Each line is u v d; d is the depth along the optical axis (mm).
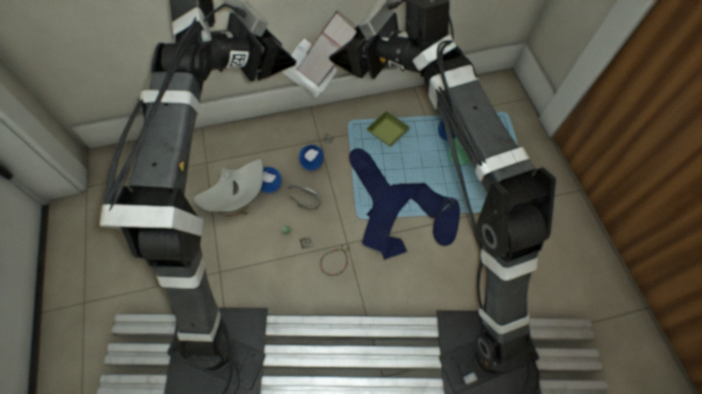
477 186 1112
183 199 569
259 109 1193
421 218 1075
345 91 1212
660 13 793
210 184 1121
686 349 893
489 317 738
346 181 1123
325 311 972
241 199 1062
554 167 1140
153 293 992
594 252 1033
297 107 1223
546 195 588
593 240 1047
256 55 728
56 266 1022
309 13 970
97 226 1068
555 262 1022
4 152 920
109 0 835
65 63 935
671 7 770
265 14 945
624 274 1008
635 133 905
